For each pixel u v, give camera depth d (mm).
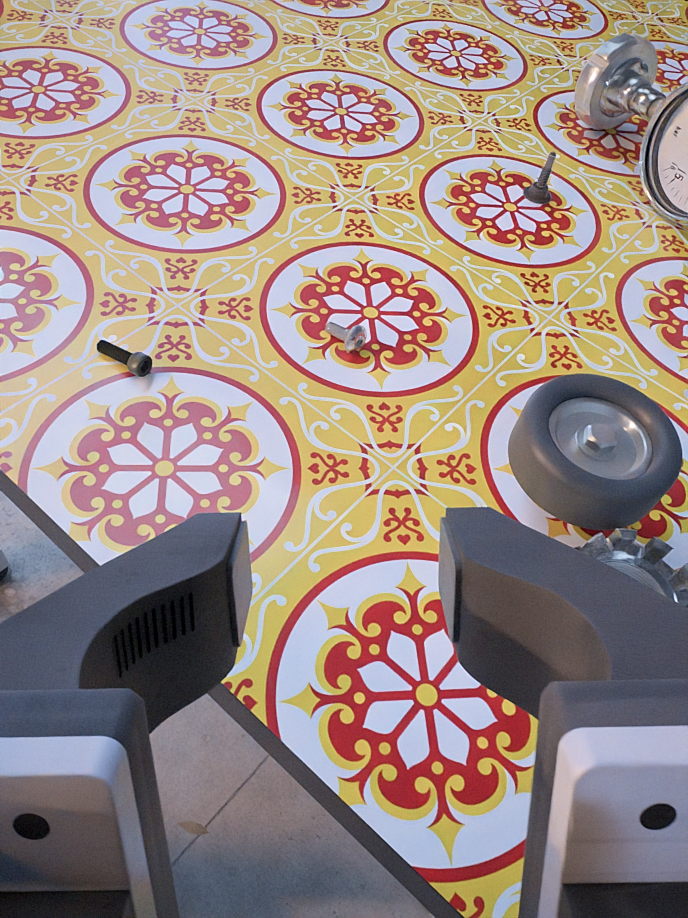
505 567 104
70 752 56
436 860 206
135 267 339
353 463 286
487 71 500
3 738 57
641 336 353
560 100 488
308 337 325
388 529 270
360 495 278
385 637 244
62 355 302
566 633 95
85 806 55
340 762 219
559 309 357
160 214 365
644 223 411
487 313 349
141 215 362
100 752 56
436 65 496
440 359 327
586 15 578
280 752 233
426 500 280
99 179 376
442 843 209
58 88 423
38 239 343
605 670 83
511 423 309
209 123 420
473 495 284
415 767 221
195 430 287
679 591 241
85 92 424
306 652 238
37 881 58
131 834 59
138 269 339
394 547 266
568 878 58
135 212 363
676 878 58
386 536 268
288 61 475
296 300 339
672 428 256
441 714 231
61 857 57
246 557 127
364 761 220
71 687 78
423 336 334
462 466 292
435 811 214
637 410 263
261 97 444
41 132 395
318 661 237
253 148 410
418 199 399
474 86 485
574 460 253
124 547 253
